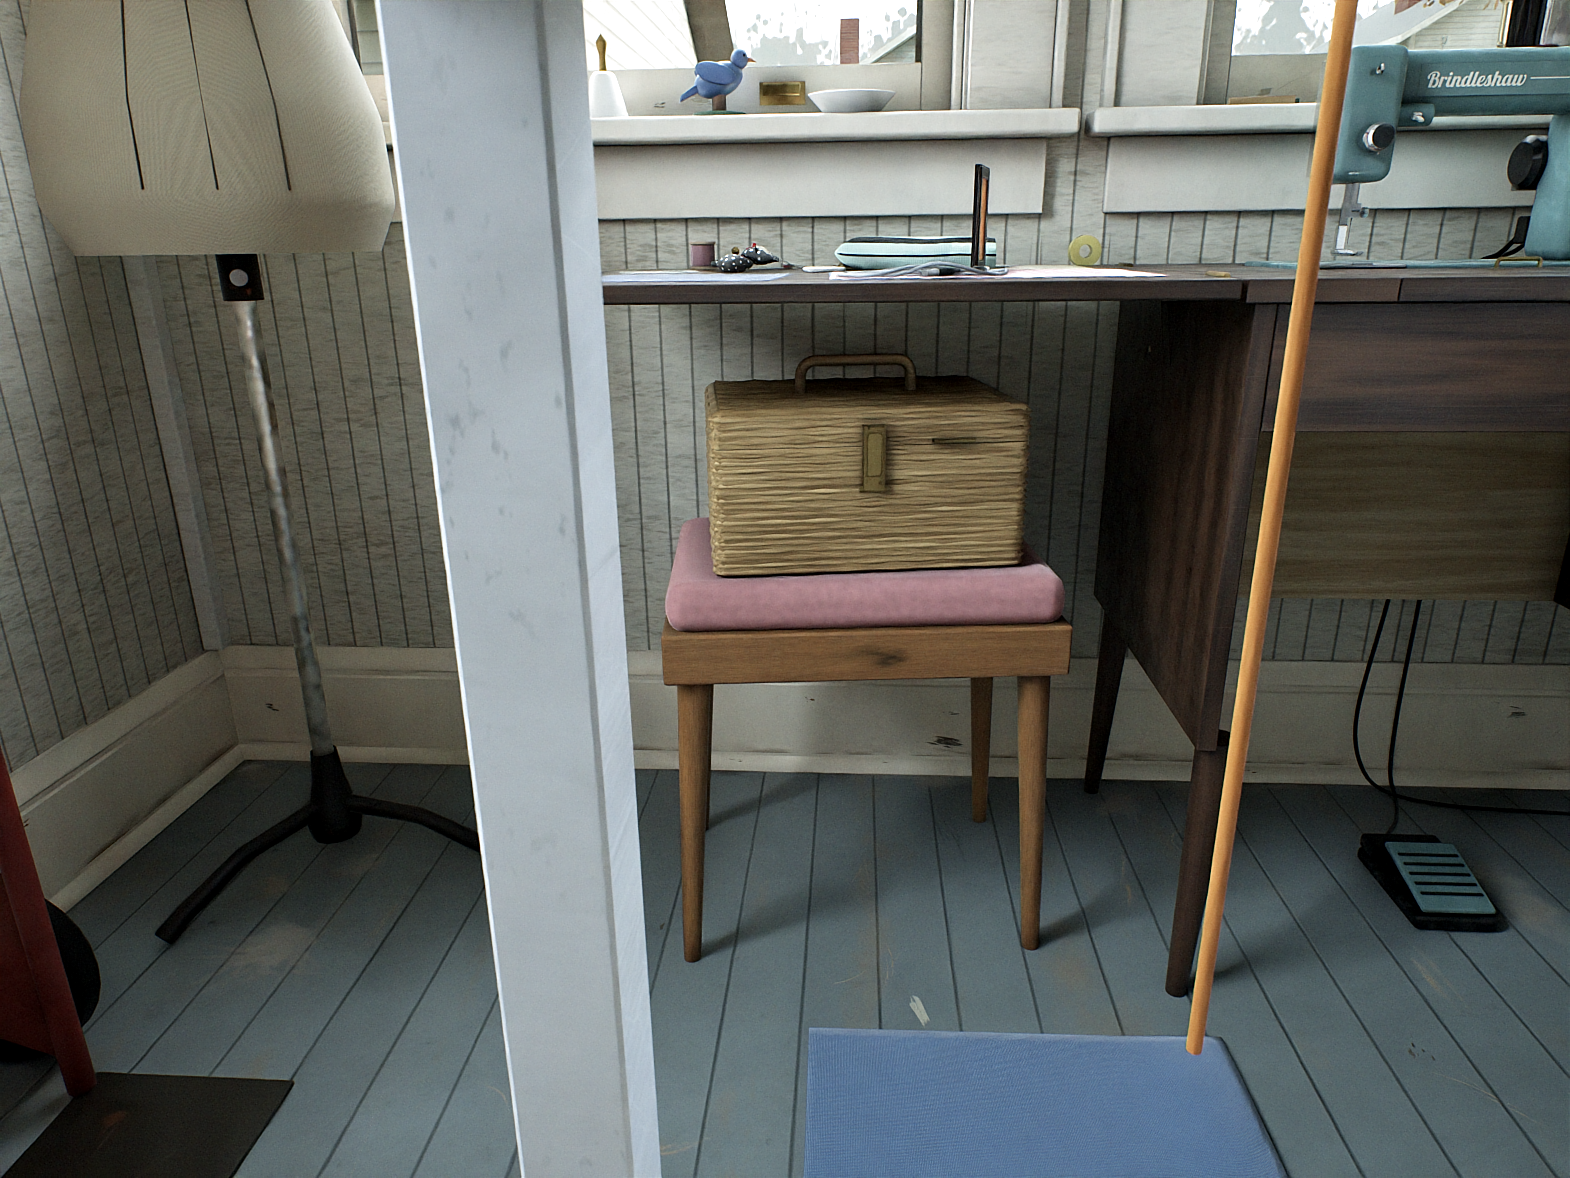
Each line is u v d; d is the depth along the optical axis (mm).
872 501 1025
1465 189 1264
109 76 951
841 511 1024
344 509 1516
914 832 1407
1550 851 1346
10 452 1211
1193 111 1213
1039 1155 910
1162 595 1109
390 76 213
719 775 1562
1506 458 1327
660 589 1523
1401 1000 1089
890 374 1400
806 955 1168
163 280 1425
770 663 1039
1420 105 1041
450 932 1215
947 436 1009
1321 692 1487
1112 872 1313
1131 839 1384
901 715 1542
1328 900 1253
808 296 868
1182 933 1074
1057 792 1503
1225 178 1278
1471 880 1215
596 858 271
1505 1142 918
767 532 1025
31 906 915
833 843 1383
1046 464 1425
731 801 1490
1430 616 1458
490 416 234
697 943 1154
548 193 218
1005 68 1253
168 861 1361
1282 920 1218
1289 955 1159
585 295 241
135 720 1398
